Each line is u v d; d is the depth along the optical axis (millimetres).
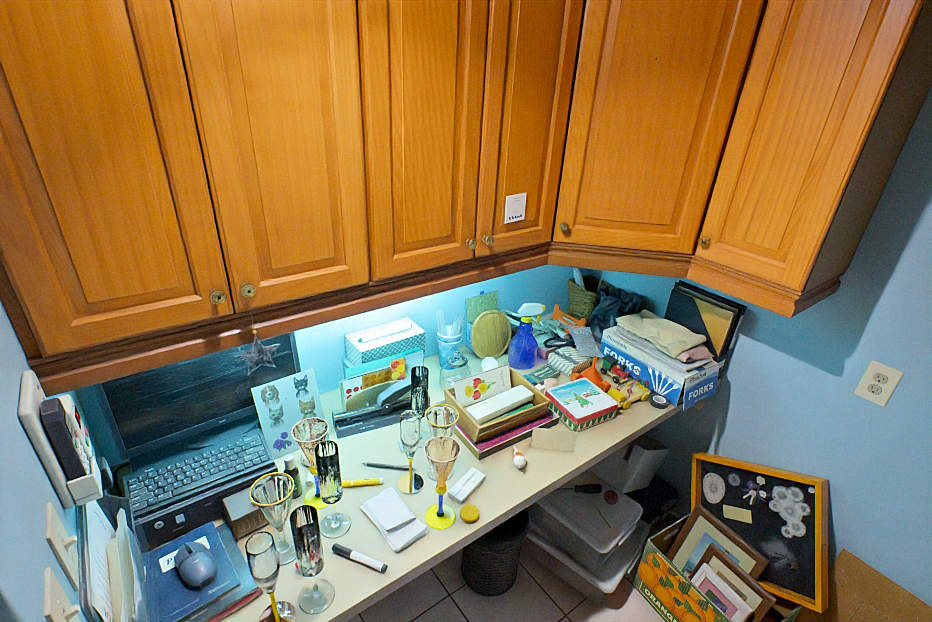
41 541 610
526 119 1214
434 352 1819
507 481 1292
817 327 1495
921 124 1198
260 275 978
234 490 1134
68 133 711
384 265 1135
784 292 1254
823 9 1043
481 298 1842
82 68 691
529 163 1280
